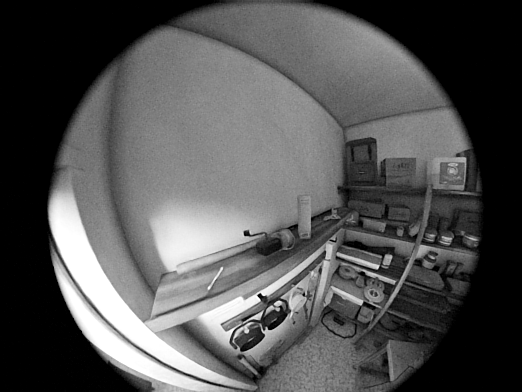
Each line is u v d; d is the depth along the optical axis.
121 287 0.099
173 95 0.166
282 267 0.254
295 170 0.479
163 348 0.120
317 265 0.740
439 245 0.277
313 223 0.522
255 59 0.261
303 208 0.352
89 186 0.074
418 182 0.491
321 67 0.290
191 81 0.178
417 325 0.365
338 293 0.953
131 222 0.169
